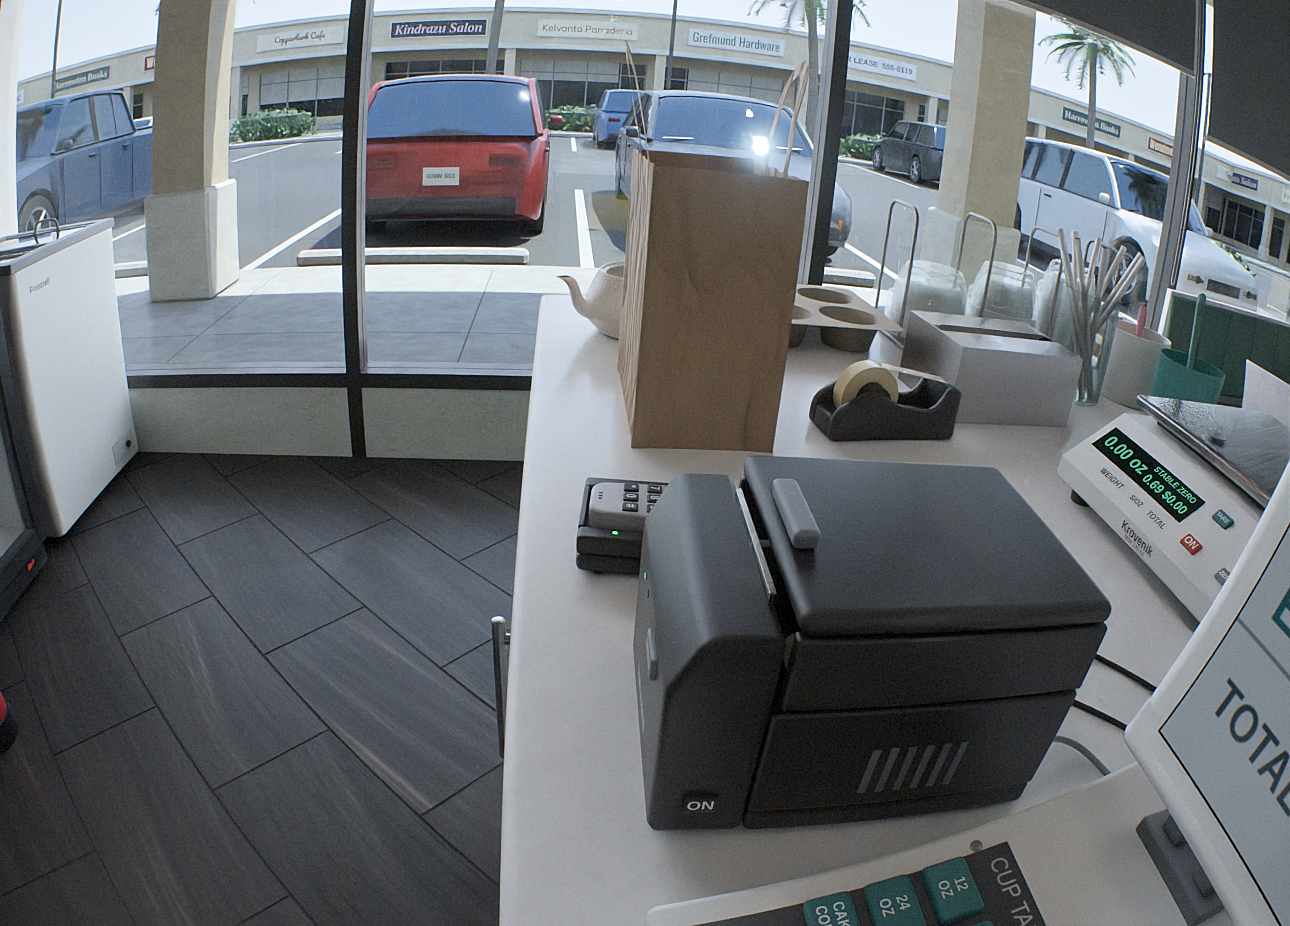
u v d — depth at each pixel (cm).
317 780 134.8
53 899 90.7
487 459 261.7
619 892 31.4
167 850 110.5
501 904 30.5
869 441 77.7
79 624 160.0
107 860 103.6
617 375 88.4
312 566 198.2
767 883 32.2
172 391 237.5
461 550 212.6
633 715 42.0
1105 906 22.4
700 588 32.3
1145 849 23.9
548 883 31.5
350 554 205.3
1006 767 34.2
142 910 96.9
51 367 175.6
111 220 200.4
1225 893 13.8
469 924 111.6
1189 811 16.4
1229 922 19.0
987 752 33.4
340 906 110.0
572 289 96.3
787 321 67.8
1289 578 15.3
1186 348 253.3
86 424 199.2
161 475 232.3
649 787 33.7
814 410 80.0
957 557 33.0
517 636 47.3
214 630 169.0
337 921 107.1
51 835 103.3
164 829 114.6
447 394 249.9
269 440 250.1
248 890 108.1
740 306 67.6
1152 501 58.1
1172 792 17.3
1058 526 64.6
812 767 32.6
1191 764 17.0
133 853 107.2
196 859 110.8
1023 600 30.2
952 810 36.1
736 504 38.5
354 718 151.7
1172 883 21.6
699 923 26.7
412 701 158.9
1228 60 207.5
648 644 34.0
